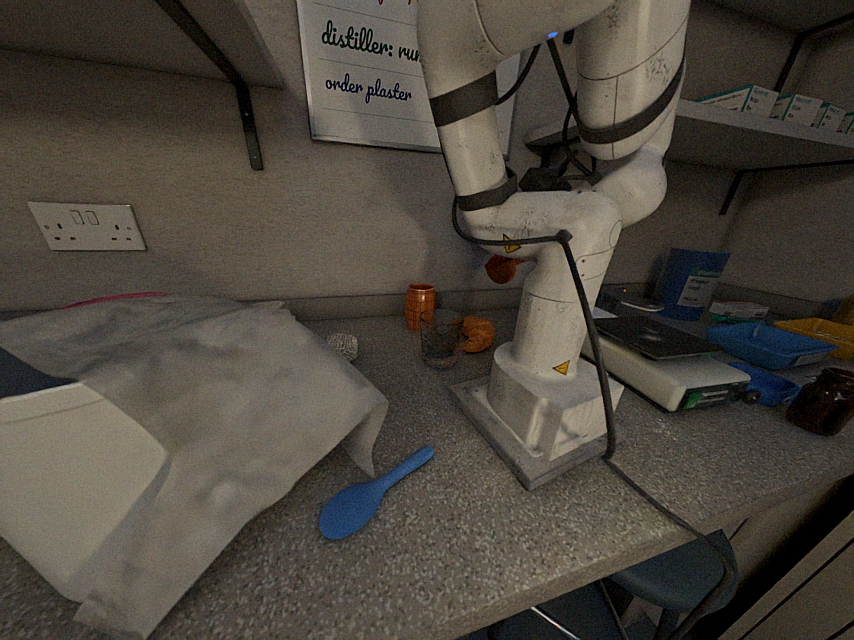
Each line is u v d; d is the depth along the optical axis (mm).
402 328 648
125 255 530
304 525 242
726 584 233
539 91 617
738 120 469
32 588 196
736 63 722
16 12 314
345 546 228
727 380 387
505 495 275
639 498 277
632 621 805
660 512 265
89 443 149
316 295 660
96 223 494
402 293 720
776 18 685
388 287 702
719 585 238
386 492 273
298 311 653
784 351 602
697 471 310
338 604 195
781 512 504
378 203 617
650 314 813
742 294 937
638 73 219
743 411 411
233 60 401
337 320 678
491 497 272
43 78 418
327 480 282
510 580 211
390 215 635
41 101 426
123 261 533
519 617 818
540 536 241
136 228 513
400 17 495
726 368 411
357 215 615
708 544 239
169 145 486
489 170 301
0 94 413
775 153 643
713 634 800
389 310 717
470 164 290
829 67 748
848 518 480
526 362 321
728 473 309
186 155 497
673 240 911
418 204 642
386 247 661
